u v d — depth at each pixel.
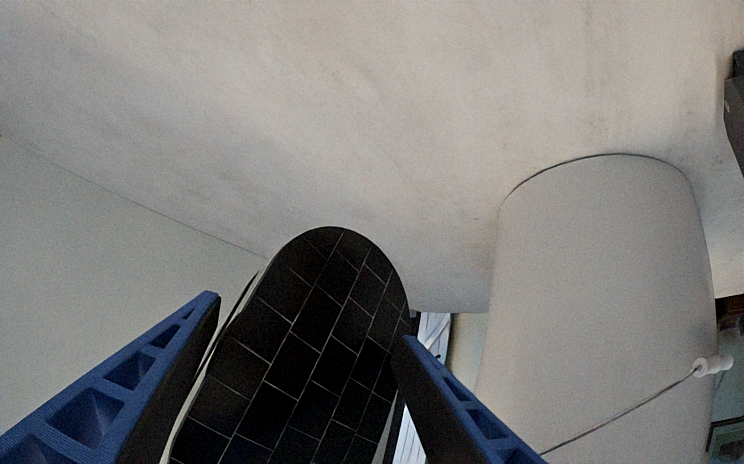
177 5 0.147
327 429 0.070
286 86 0.221
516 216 0.270
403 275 0.704
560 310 0.190
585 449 0.129
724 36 0.050
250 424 0.058
